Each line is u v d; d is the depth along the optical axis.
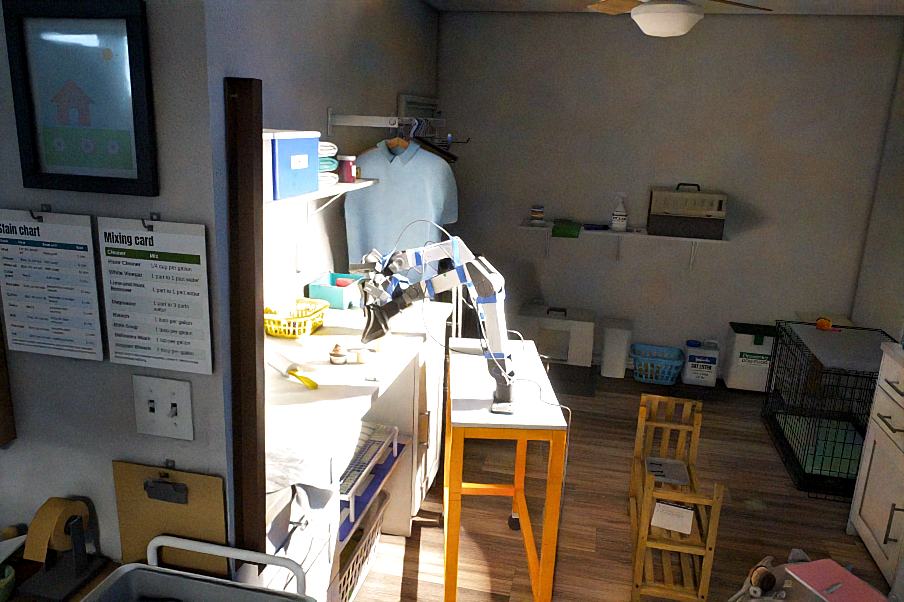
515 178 4.944
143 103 1.097
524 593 2.620
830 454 3.743
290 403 1.982
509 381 2.158
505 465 3.585
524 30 4.691
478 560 2.805
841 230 4.567
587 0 4.139
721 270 4.792
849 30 4.284
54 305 1.236
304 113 2.861
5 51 1.154
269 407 1.949
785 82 4.428
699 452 3.818
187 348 1.198
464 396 2.233
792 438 3.920
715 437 4.012
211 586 1.242
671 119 4.627
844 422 4.167
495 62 4.782
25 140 1.159
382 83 3.778
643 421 3.044
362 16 3.395
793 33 4.353
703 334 4.924
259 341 1.233
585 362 4.697
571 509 3.203
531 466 3.586
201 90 1.096
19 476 1.375
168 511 1.297
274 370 2.228
